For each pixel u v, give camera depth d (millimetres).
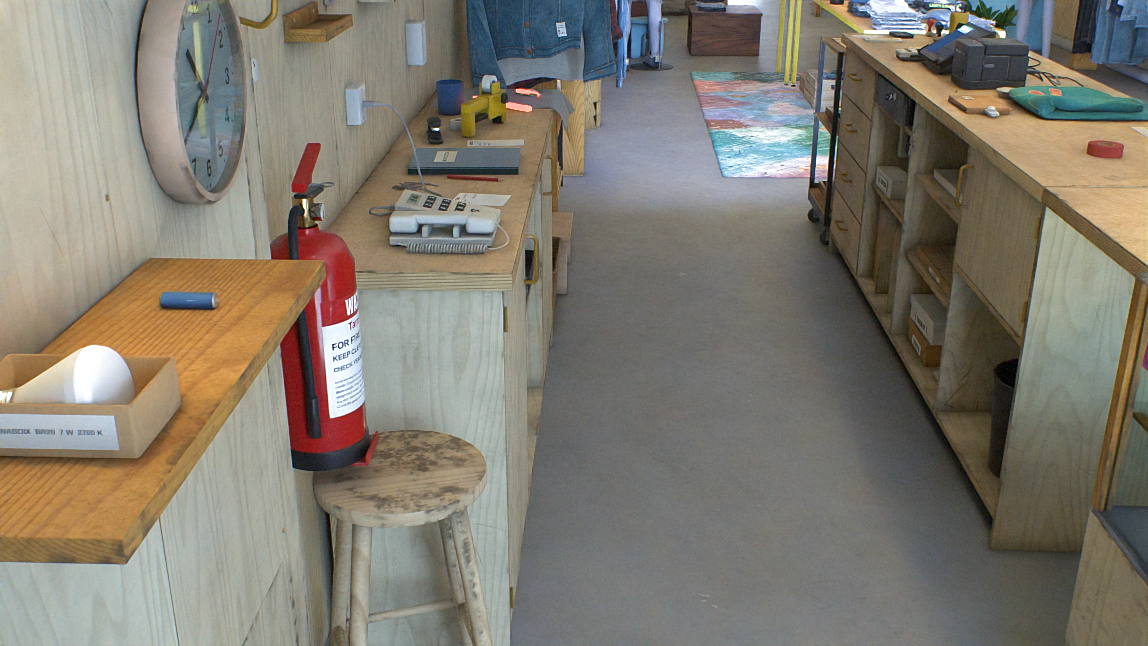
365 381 2199
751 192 5966
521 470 2661
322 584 2344
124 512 716
